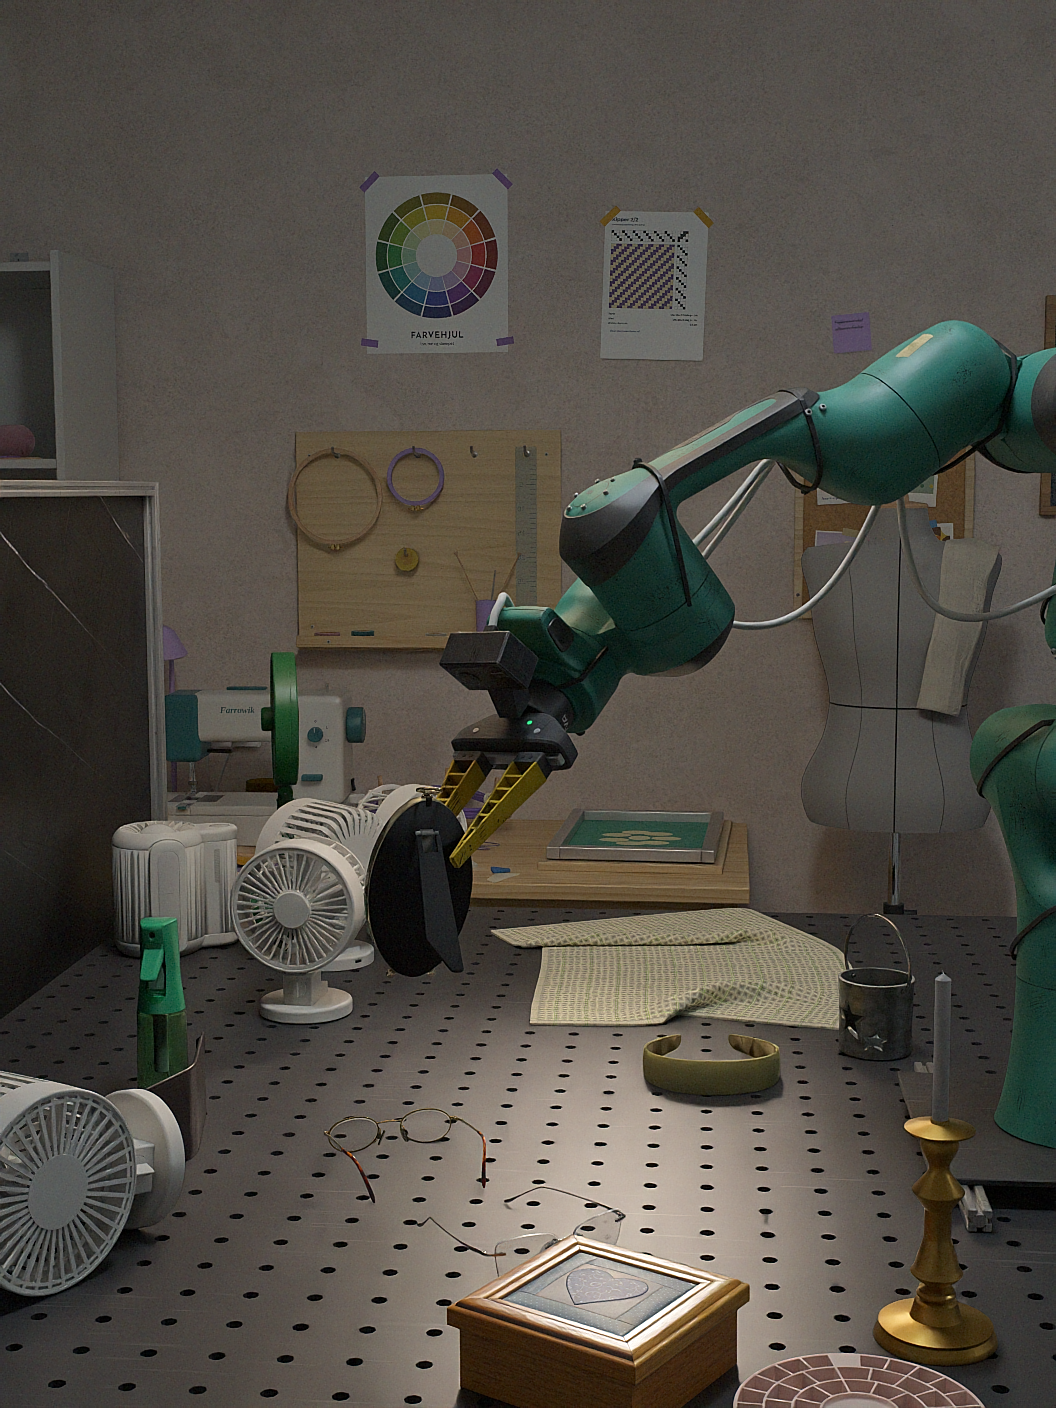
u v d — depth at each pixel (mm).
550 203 3798
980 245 3712
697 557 1584
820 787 3510
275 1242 1532
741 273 3771
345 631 3926
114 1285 1446
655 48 3739
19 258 3928
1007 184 3693
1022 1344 1341
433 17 3781
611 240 3790
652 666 1620
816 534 3803
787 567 3828
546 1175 1675
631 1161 1709
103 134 3884
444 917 1455
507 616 1590
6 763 2189
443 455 3859
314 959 2143
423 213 3828
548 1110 1850
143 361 3930
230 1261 1490
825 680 3846
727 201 3758
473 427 3868
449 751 3953
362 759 3976
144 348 3927
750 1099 1881
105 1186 1500
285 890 2206
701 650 1589
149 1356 1339
